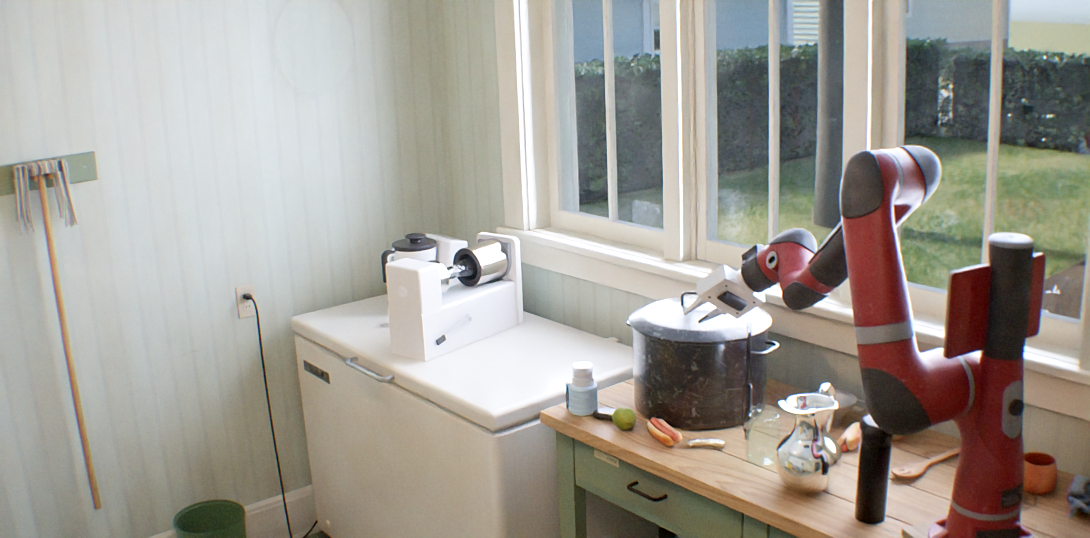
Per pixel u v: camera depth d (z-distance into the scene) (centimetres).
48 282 312.4
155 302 336.7
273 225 359.6
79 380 324.0
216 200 344.4
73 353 321.3
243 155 347.8
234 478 366.3
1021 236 177.5
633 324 262.7
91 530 334.2
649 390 260.2
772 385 282.9
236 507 354.4
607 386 297.6
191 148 335.5
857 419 257.6
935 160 189.6
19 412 312.6
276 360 369.4
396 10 374.8
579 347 320.1
